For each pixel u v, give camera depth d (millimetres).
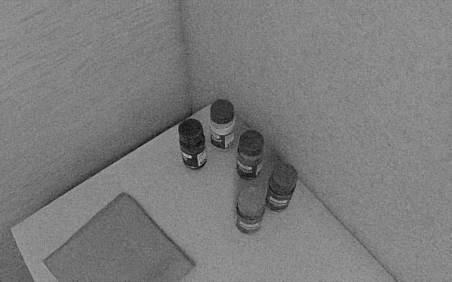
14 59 502
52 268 524
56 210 594
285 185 512
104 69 637
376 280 535
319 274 542
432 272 444
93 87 649
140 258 544
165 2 619
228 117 576
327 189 568
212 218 591
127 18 591
